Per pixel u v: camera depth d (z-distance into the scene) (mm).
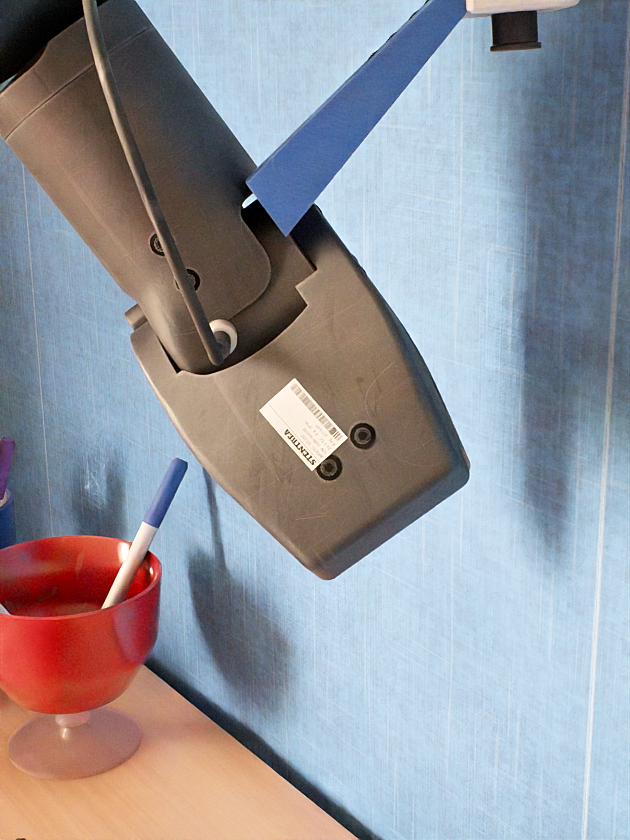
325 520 428
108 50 432
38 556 778
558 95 488
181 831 682
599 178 480
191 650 826
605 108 471
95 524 912
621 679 519
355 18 577
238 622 769
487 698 591
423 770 642
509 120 511
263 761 776
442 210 553
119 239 447
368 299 436
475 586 583
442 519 593
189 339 452
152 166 437
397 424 426
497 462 555
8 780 728
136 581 771
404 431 425
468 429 566
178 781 725
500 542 563
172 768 737
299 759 740
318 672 706
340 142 434
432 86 544
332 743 708
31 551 775
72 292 871
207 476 766
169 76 444
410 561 619
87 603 789
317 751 722
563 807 562
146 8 722
